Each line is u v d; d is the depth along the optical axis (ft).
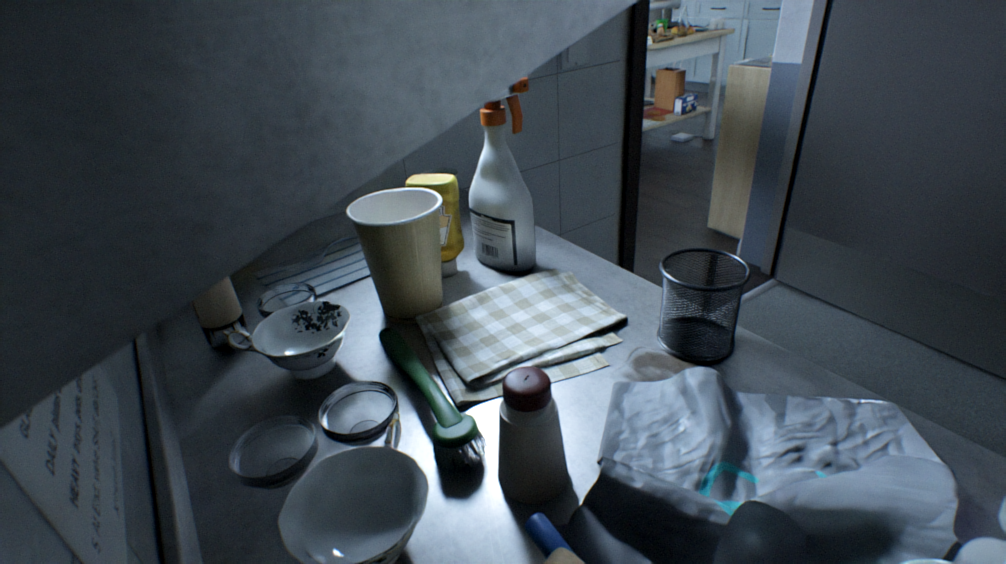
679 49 12.023
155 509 1.359
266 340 1.998
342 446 1.699
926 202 5.801
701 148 13.246
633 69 4.267
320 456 1.670
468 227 3.076
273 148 0.598
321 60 0.590
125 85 0.505
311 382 1.985
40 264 0.522
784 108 7.062
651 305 2.246
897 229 6.133
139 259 0.567
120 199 0.537
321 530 1.352
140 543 1.132
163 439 1.537
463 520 1.435
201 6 0.513
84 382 1.179
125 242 0.554
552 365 1.950
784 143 7.219
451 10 0.647
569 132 4.227
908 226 6.026
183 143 0.549
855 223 6.516
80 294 0.550
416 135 0.685
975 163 5.331
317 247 3.002
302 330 2.119
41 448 0.826
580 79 4.085
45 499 0.770
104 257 0.549
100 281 0.555
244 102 0.564
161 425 1.590
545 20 0.723
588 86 4.153
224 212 0.595
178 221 0.574
